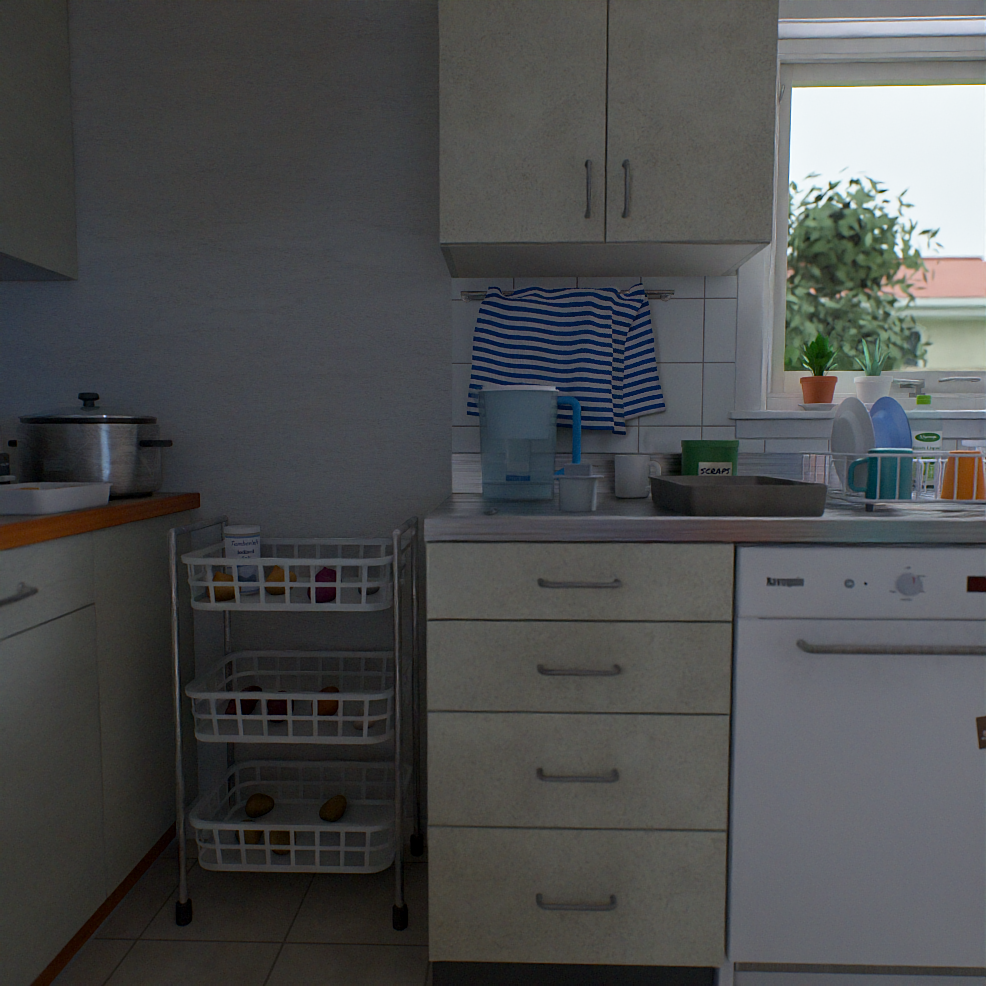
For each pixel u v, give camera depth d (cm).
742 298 181.0
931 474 175.0
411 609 190.5
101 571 148.6
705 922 131.9
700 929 132.0
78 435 159.9
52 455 160.6
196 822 159.5
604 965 140.8
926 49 183.4
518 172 149.7
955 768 128.4
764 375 190.3
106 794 150.6
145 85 183.1
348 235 184.2
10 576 121.6
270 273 185.4
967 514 133.9
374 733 162.7
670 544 127.3
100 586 148.2
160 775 173.8
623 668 129.1
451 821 132.0
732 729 130.9
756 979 140.6
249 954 152.6
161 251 185.9
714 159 148.4
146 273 186.4
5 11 159.5
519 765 130.9
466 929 133.4
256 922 162.8
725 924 137.1
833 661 127.7
